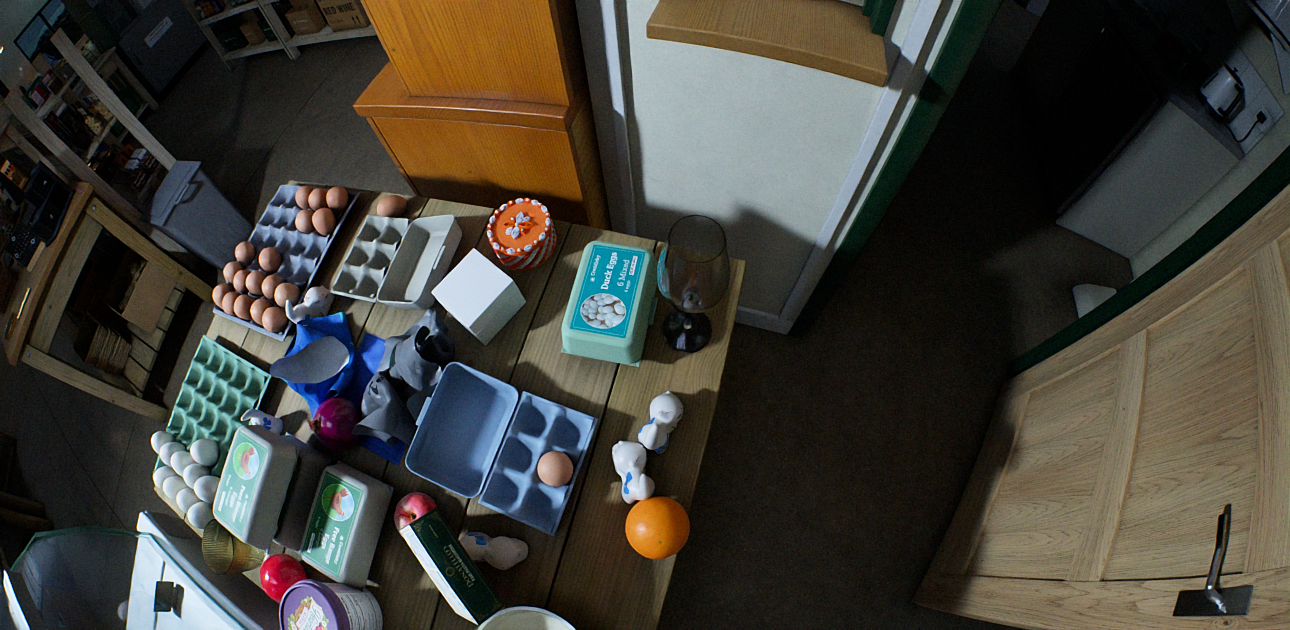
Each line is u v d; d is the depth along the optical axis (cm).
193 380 64.8
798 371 146.7
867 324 151.9
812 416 141.0
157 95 259.7
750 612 119.5
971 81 205.7
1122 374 75.5
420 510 54.7
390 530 56.9
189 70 280.0
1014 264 159.6
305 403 64.3
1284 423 24.2
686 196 104.9
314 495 55.1
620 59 72.9
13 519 85.0
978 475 123.9
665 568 54.8
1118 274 156.7
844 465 134.6
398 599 53.1
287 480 49.4
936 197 172.6
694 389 63.6
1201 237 57.9
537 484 56.5
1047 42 167.4
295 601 42.7
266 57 254.4
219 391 64.1
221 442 58.6
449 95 80.2
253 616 50.0
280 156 201.6
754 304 142.2
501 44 66.7
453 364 59.8
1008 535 92.8
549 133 81.0
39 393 151.8
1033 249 162.3
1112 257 160.4
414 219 76.8
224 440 59.1
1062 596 60.5
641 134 90.4
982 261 160.4
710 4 57.0
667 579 54.2
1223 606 23.2
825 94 68.9
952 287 156.3
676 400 58.5
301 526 52.8
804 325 142.1
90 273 122.6
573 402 63.5
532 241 67.9
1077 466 79.9
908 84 61.0
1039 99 181.2
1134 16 124.0
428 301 65.4
